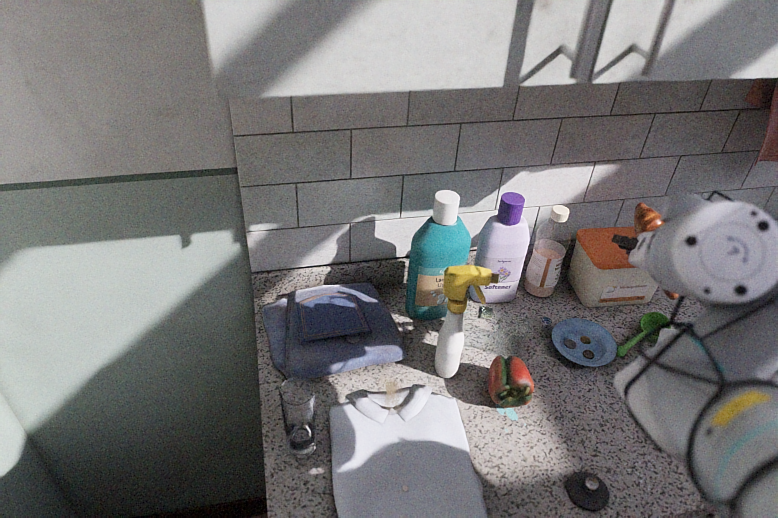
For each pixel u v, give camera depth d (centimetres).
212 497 164.6
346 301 111.2
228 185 102.2
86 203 98.4
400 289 121.4
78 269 106.4
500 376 96.1
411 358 106.8
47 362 119.2
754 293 52.6
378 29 60.2
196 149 96.6
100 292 110.8
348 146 101.0
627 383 58.5
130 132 92.3
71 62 83.6
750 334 54.1
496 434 94.9
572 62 63.1
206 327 122.5
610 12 64.4
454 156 107.1
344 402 98.3
